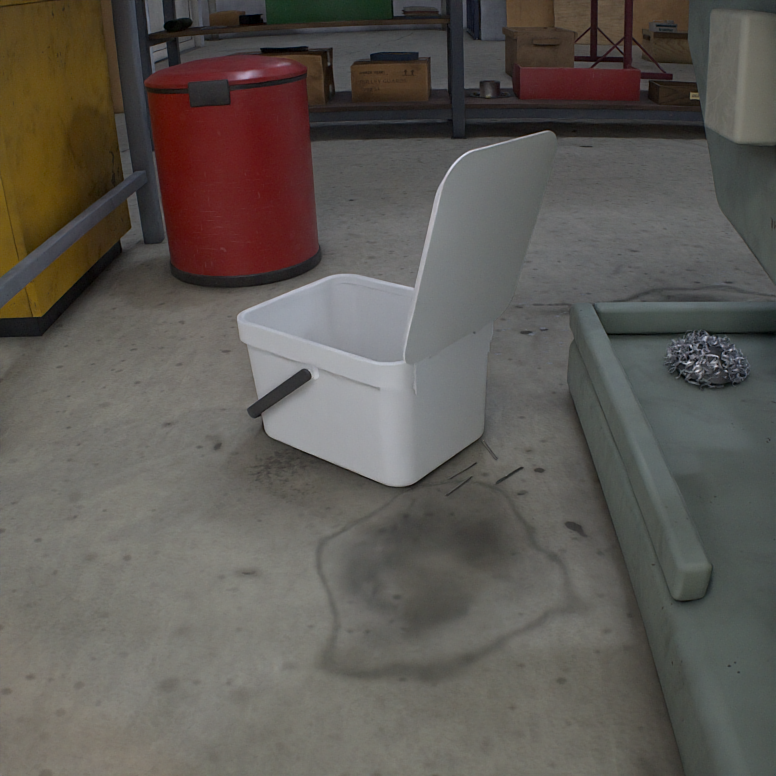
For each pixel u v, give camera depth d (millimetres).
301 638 761
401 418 921
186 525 924
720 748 517
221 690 700
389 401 908
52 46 1364
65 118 1448
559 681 699
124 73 1670
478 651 738
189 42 7591
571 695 683
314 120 2838
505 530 902
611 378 920
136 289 1611
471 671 716
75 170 1509
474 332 955
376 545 886
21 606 796
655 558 717
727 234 1830
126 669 721
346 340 1169
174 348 1355
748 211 842
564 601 794
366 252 1757
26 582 831
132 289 1612
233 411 1159
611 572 829
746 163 835
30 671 713
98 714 669
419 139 2864
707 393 968
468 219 797
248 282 1591
